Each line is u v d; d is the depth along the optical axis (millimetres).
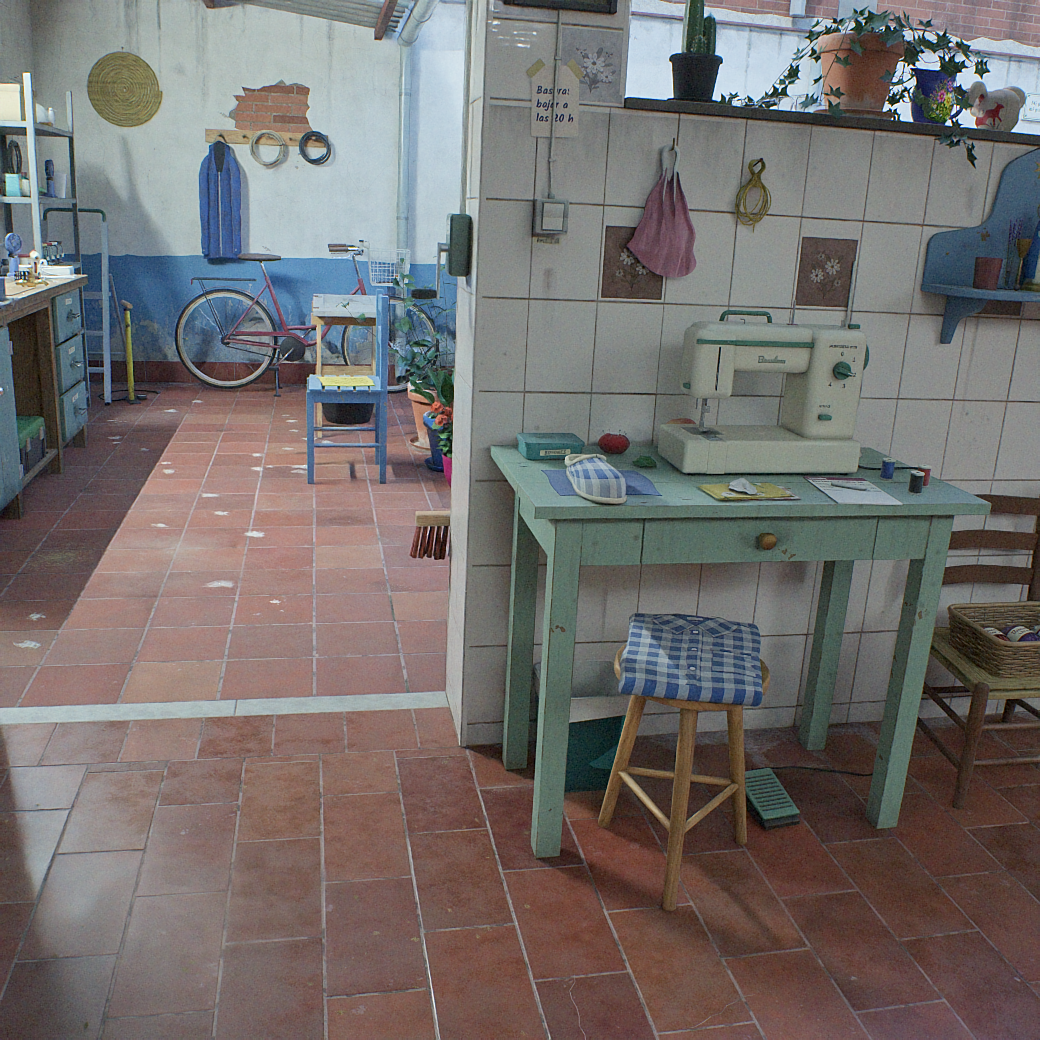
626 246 2211
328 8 6186
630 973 1770
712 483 2025
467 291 2313
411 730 2560
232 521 4119
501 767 2411
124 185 6622
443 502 4532
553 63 2069
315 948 1788
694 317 2289
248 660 2895
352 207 6945
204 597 3329
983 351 2456
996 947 1868
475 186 2174
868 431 2459
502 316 2204
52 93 6375
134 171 6609
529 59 2058
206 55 6487
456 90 6849
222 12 6429
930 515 2019
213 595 3350
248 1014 1629
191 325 6969
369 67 6700
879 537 2011
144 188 6651
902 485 2090
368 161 6876
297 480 4764
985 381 2481
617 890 1989
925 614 2084
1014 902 1998
